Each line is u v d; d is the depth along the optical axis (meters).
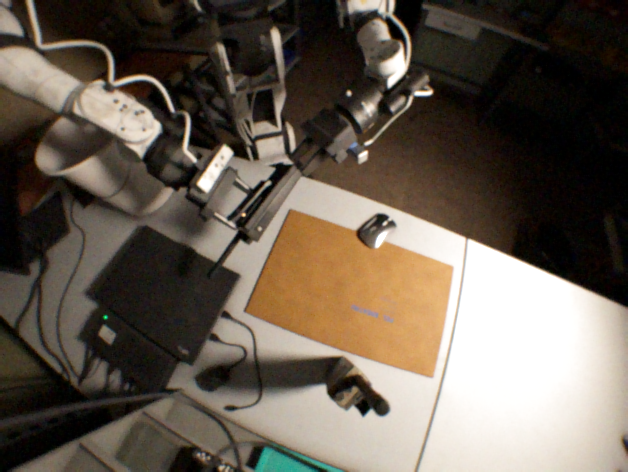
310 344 0.480
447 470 0.368
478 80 1.806
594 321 0.478
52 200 0.615
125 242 0.567
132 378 0.414
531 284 0.525
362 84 0.338
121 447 0.269
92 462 0.187
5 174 0.484
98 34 0.895
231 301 0.513
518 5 1.194
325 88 1.940
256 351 0.469
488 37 1.465
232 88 0.544
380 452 0.389
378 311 0.503
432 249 0.565
